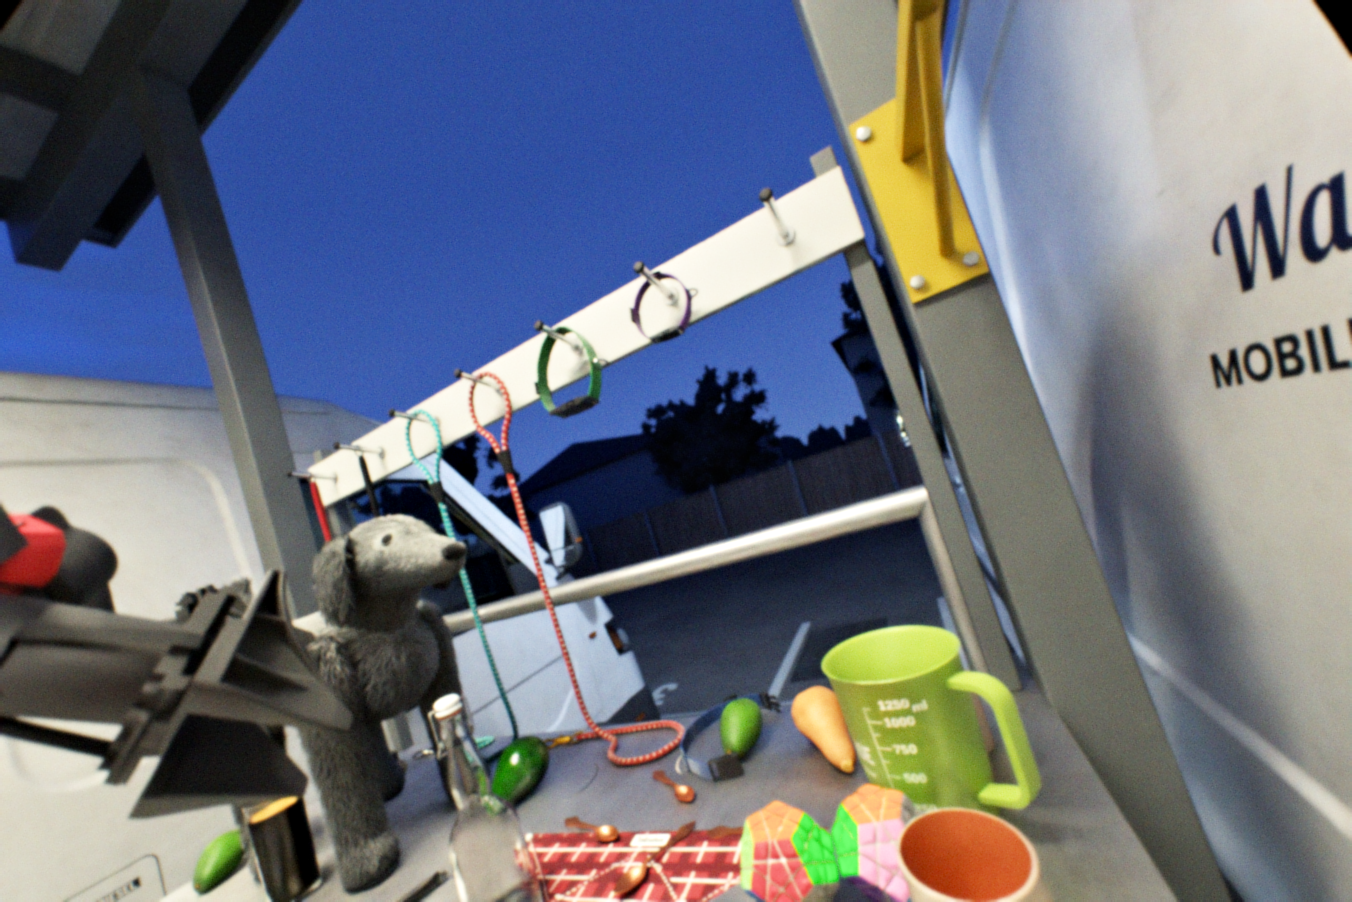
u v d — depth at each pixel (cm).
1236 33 38.6
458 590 1339.6
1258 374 43.1
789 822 39.9
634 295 75.4
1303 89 34.0
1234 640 59.0
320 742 62.7
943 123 43.0
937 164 45.9
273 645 31.1
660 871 48.8
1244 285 42.7
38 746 105.4
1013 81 83.3
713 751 68.9
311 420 182.8
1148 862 35.3
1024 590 54.9
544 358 78.0
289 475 102.3
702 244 70.2
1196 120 44.6
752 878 38.2
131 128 139.6
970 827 34.2
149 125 126.1
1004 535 55.3
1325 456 38.4
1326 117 32.7
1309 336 37.6
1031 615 54.8
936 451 61.4
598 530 1540.0
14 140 160.0
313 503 180.4
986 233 111.9
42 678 25.2
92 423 132.7
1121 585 88.2
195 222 125.0
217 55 152.7
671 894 45.5
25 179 160.2
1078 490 92.9
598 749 81.1
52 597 29.8
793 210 64.5
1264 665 55.1
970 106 105.2
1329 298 35.4
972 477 56.2
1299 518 42.5
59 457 125.0
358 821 63.3
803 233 64.3
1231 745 66.6
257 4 142.4
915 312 57.2
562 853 56.7
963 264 54.3
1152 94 49.7
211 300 122.5
